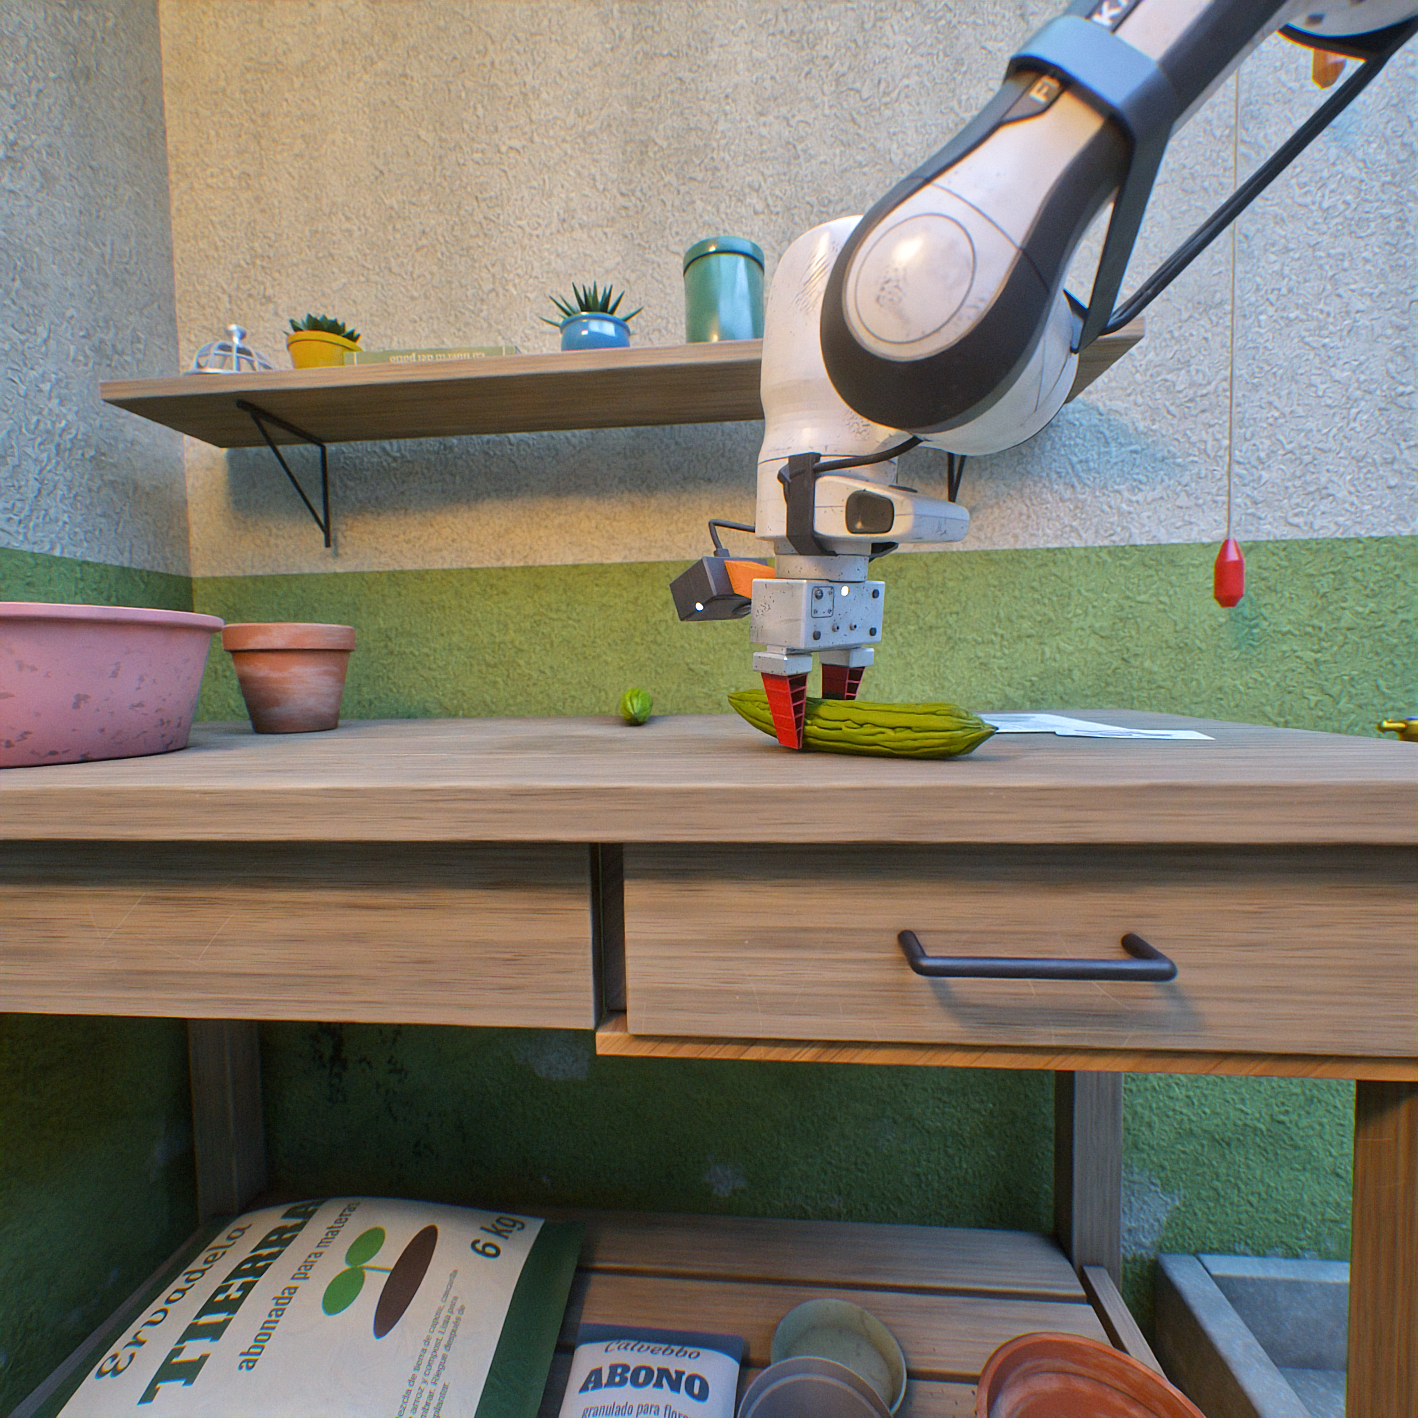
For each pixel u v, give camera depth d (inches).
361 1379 23.33
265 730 28.05
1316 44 12.65
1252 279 32.09
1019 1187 35.34
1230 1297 33.04
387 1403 22.85
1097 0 9.92
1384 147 31.30
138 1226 33.94
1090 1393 21.48
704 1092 36.60
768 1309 29.54
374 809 14.46
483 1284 27.07
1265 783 12.84
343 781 14.92
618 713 35.94
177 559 36.77
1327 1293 32.62
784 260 15.88
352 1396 22.90
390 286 35.84
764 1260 31.98
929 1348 27.72
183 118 36.37
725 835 13.81
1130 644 33.44
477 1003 15.88
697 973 15.09
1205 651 33.14
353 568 36.84
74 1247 30.82
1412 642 32.29
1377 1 10.57
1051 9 32.26
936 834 13.43
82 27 32.02
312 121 35.75
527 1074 37.46
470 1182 38.11
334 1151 38.76
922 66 32.91
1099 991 14.32
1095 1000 14.34
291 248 36.21
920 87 32.96
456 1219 29.74
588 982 15.61
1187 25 9.53
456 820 14.31
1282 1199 34.18
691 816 13.85
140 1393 23.12
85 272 31.99
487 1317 26.07
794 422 16.06
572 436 35.38
